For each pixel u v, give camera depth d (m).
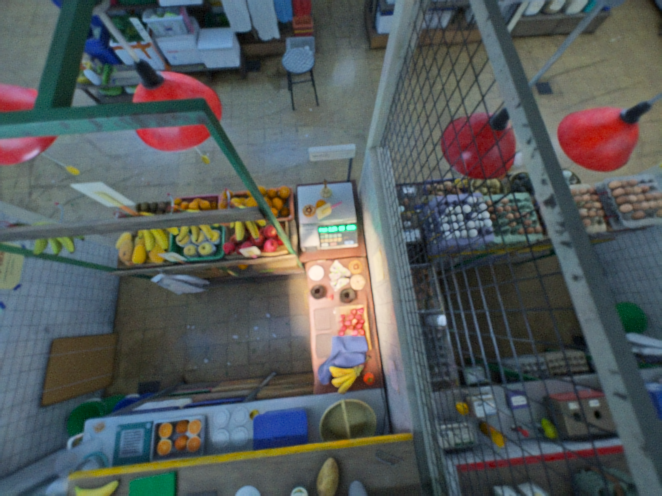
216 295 2.353
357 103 2.963
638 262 2.116
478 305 2.342
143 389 2.136
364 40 3.235
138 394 2.126
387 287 1.153
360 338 1.420
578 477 0.823
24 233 0.826
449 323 2.297
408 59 0.848
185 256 1.495
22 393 1.581
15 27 3.262
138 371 2.175
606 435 1.282
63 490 0.928
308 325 2.285
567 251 0.312
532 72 3.107
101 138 2.812
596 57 3.179
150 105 0.419
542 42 3.244
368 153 1.310
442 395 1.369
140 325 2.277
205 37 2.730
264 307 2.326
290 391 1.595
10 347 1.543
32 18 3.307
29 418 1.605
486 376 1.906
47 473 1.458
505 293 2.373
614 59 3.172
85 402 1.845
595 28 3.237
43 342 1.720
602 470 0.303
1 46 3.172
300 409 1.241
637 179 1.386
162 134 0.763
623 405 0.266
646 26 3.332
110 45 2.595
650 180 1.394
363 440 0.887
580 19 3.116
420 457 0.920
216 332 2.264
